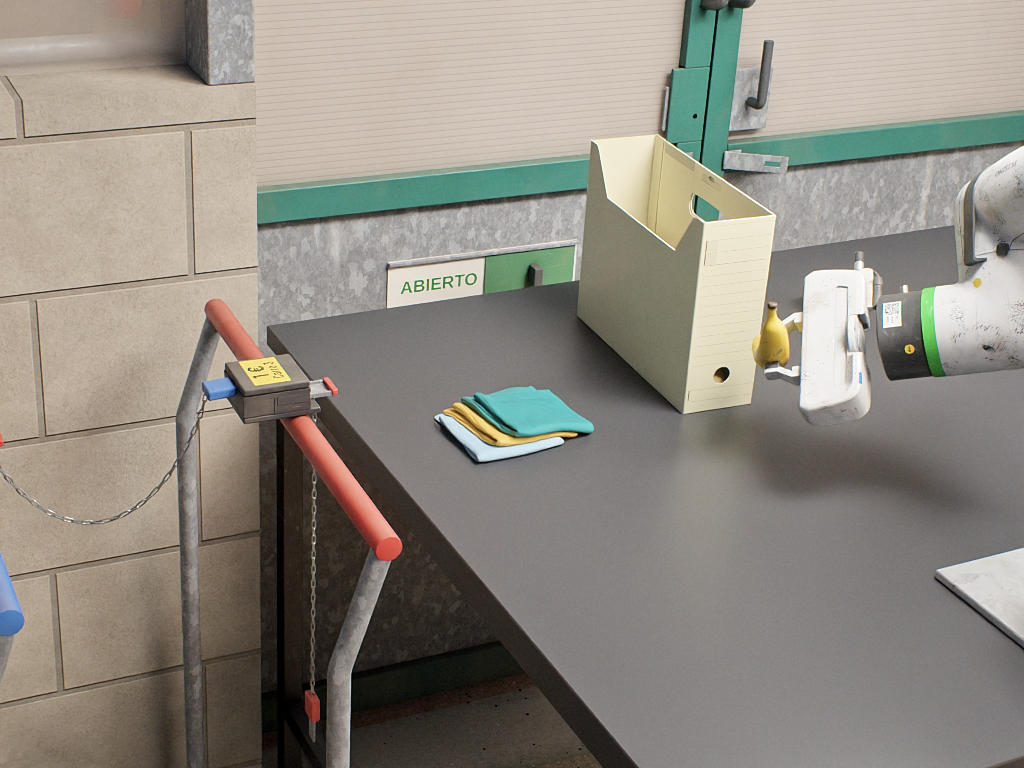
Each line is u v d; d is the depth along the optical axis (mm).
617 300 2327
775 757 1591
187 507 2223
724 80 2685
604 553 1890
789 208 2875
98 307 2160
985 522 1998
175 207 2146
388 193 2519
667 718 1634
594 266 2380
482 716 2957
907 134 2890
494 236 2651
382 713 2948
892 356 1958
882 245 2770
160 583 2376
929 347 1938
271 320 2549
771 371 2032
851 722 1645
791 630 1778
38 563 2281
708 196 2264
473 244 2641
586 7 2549
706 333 2157
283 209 2458
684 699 1662
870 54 2810
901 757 1602
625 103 2650
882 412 2237
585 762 2862
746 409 2222
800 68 2762
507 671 3029
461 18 2470
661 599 1815
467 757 2857
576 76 2592
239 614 2456
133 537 2326
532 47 2539
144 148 2096
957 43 2877
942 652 1758
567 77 2586
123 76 2113
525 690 3030
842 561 1904
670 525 1952
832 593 1845
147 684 2440
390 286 2607
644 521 1956
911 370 1966
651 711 1642
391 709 2960
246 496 2375
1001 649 1769
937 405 2264
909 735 1632
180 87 2086
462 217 2612
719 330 2163
